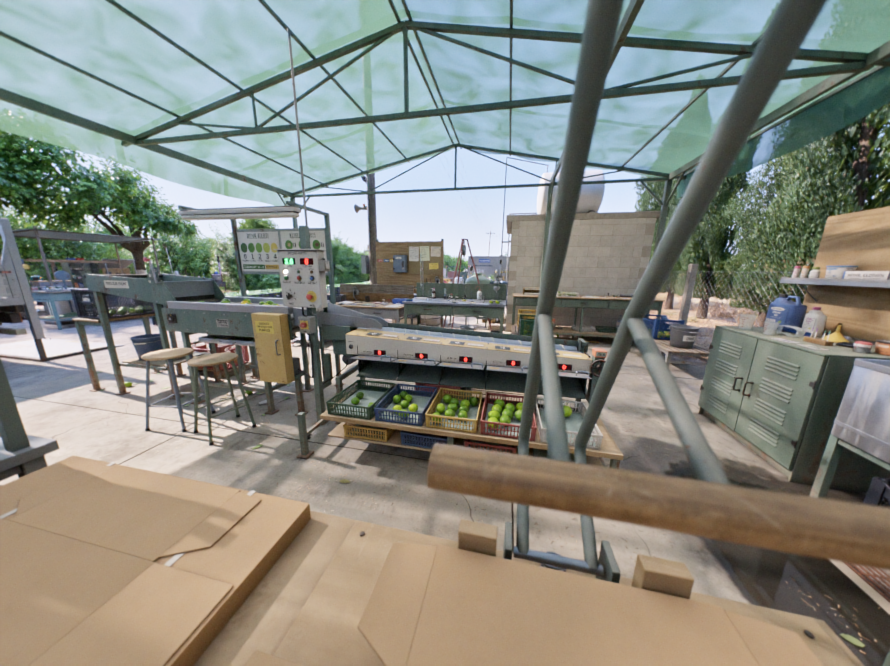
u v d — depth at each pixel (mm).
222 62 2974
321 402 2403
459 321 7391
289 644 411
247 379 3385
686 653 324
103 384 3195
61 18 2321
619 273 5536
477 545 440
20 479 691
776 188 5821
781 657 322
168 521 576
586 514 205
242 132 3444
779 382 1912
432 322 6754
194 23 2538
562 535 1437
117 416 2520
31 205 9465
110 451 2045
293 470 1873
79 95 3046
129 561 498
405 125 4639
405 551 436
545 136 4584
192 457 1990
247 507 612
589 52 192
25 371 3546
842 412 1535
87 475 700
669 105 3285
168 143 4042
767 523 180
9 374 3453
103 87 3020
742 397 2198
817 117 2839
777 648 330
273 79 3231
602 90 207
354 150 5155
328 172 5858
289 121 4065
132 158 3977
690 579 378
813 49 2276
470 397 2106
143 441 2166
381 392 2202
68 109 3201
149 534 548
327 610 452
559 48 2799
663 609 366
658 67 2757
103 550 517
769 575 1261
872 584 1230
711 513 187
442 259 5956
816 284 2079
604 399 460
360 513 1550
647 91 2549
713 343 2535
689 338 3634
